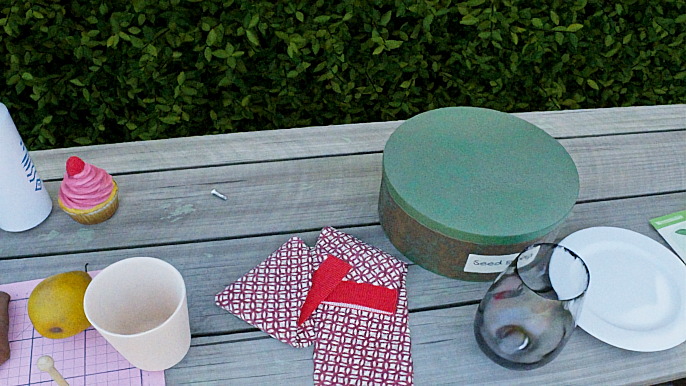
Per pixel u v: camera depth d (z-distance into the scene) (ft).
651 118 2.659
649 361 1.742
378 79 4.083
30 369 1.627
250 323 1.773
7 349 1.636
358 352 1.729
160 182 2.220
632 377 1.702
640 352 1.765
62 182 1.987
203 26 3.247
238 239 2.038
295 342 1.722
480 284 1.941
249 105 3.893
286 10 3.354
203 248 2.002
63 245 1.980
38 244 1.977
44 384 1.597
